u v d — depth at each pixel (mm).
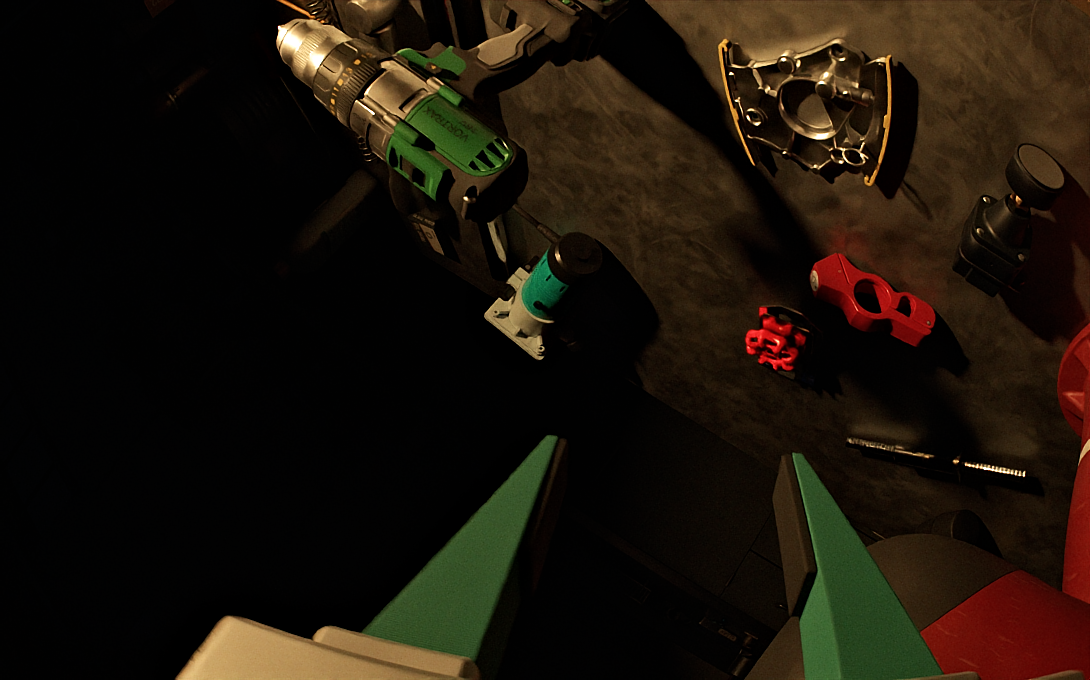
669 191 596
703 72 458
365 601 2405
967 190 368
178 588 2409
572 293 747
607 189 656
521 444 2115
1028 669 164
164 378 2527
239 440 2780
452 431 2120
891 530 800
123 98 4312
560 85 573
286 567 2476
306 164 1157
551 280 737
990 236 337
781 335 608
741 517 1945
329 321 2374
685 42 445
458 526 2561
